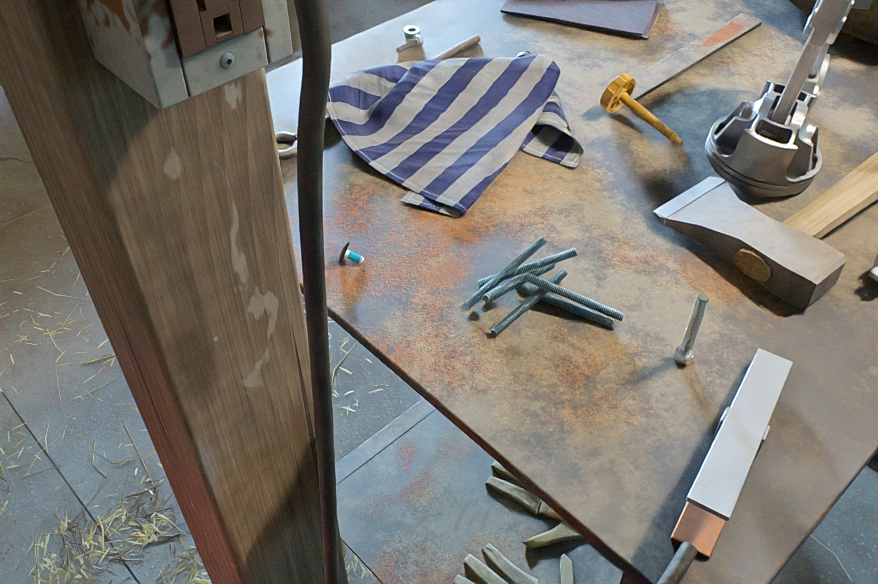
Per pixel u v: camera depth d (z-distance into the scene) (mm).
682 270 594
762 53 814
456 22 856
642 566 434
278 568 630
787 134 629
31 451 1483
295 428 544
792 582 1316
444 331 551
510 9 866
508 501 1158
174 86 287
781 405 509
